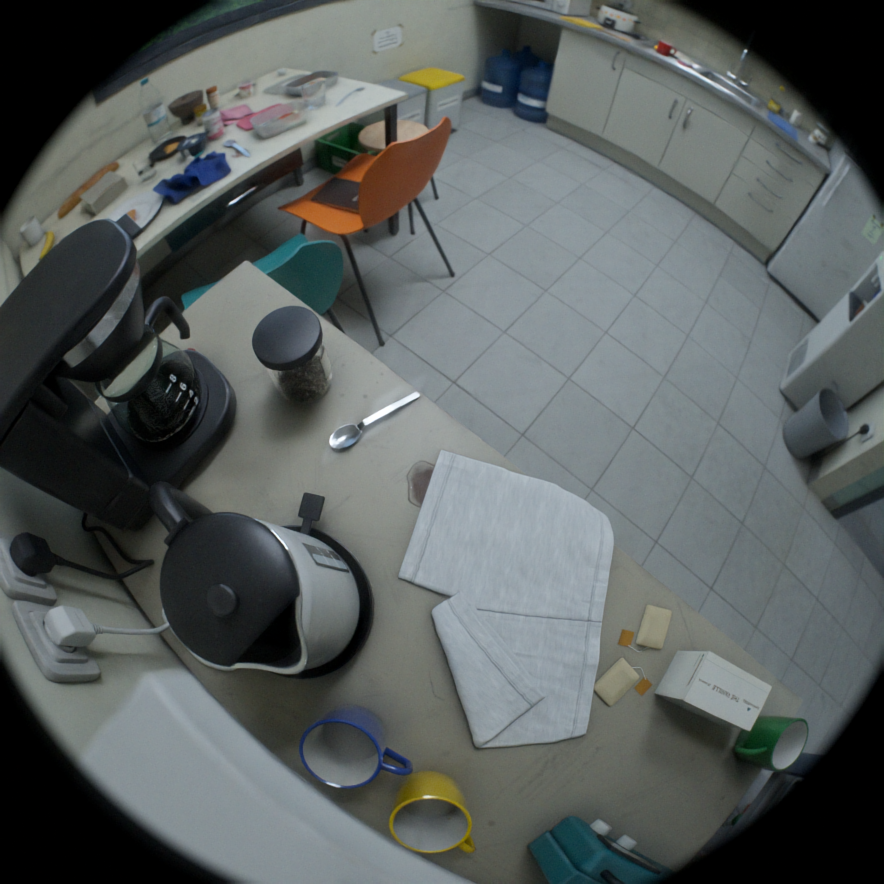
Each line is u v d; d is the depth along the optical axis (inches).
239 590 11.04
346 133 80.49
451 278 71.11
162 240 65.00
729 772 15.52
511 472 21.96
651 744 16.74
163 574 11.12
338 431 22.29
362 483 21.53
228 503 20.69
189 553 11.34
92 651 11.65
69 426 12.61
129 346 14.10
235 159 40.96
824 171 50.20
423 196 79.69
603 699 17.74
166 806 2.24
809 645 48.97
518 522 20.96
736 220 77.97
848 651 47.63
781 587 53.20
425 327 66.93
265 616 10.97
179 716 2.69
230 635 10.58
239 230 75.03
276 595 11.18
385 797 15.53
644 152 81.97
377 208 46.52
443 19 69.30
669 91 63.77
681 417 63.55
